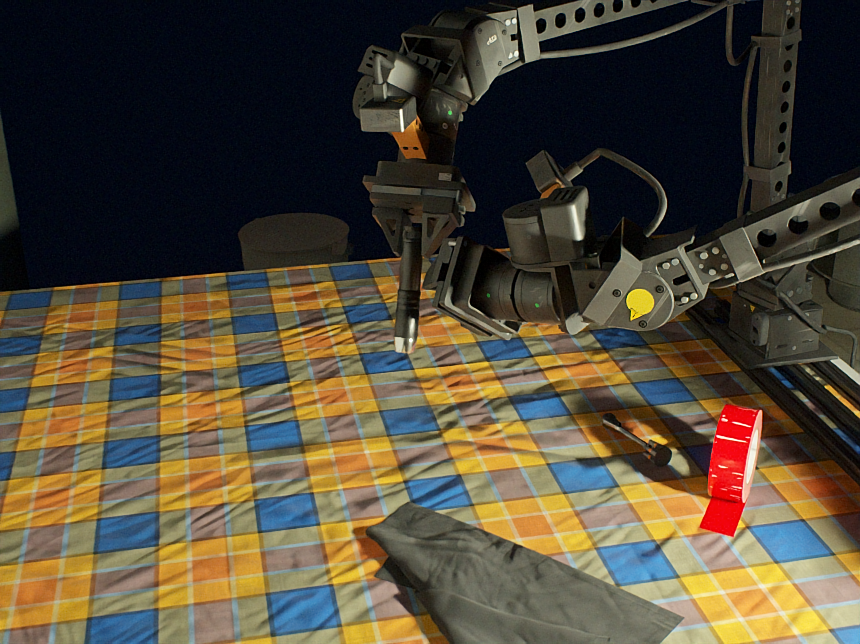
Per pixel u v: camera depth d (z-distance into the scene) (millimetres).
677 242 974
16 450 1445
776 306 1580
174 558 1235
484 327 1102
